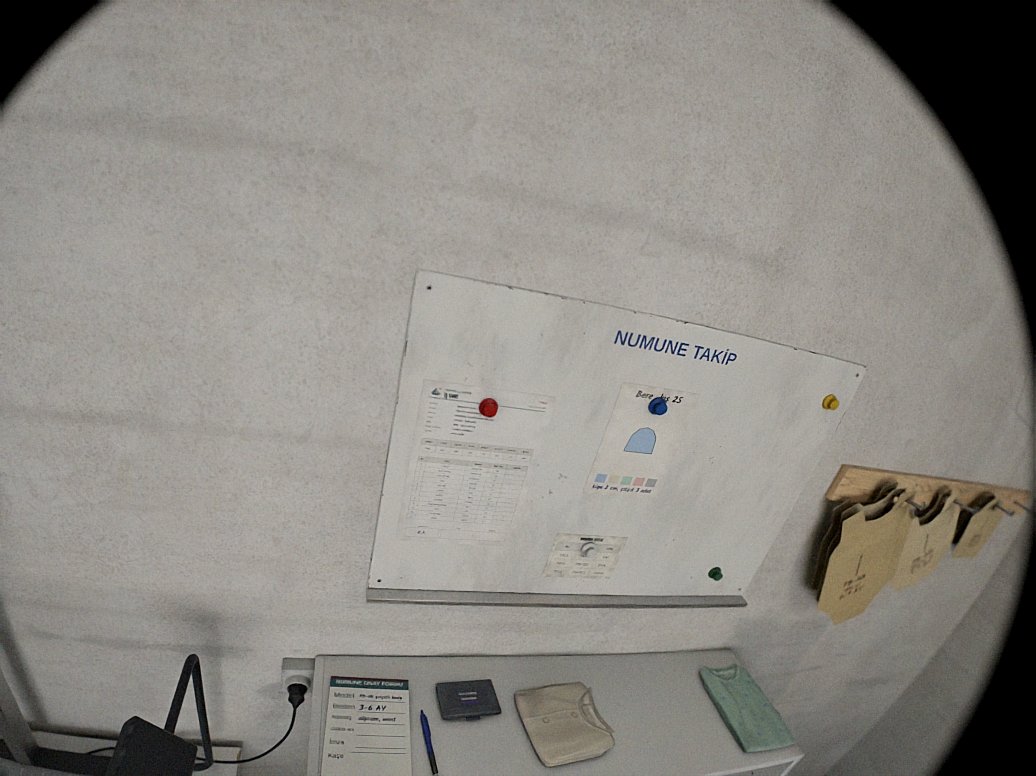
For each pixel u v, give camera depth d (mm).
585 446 823
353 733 827
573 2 531
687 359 777
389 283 657
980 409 982
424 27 523
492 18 529
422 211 622
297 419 726
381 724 853
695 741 943
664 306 739
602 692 1018
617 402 792
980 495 1107
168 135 529
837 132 648
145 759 588
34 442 669
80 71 473
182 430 703
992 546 1291
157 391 670
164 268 598
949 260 782
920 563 1106
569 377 758
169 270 601
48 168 515
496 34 538
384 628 960
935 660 1540
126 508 746
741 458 896
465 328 694
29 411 647
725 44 574
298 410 720
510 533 885
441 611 964
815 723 1565
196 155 546
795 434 893
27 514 719
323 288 646
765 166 659
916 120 648
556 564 941
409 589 911
